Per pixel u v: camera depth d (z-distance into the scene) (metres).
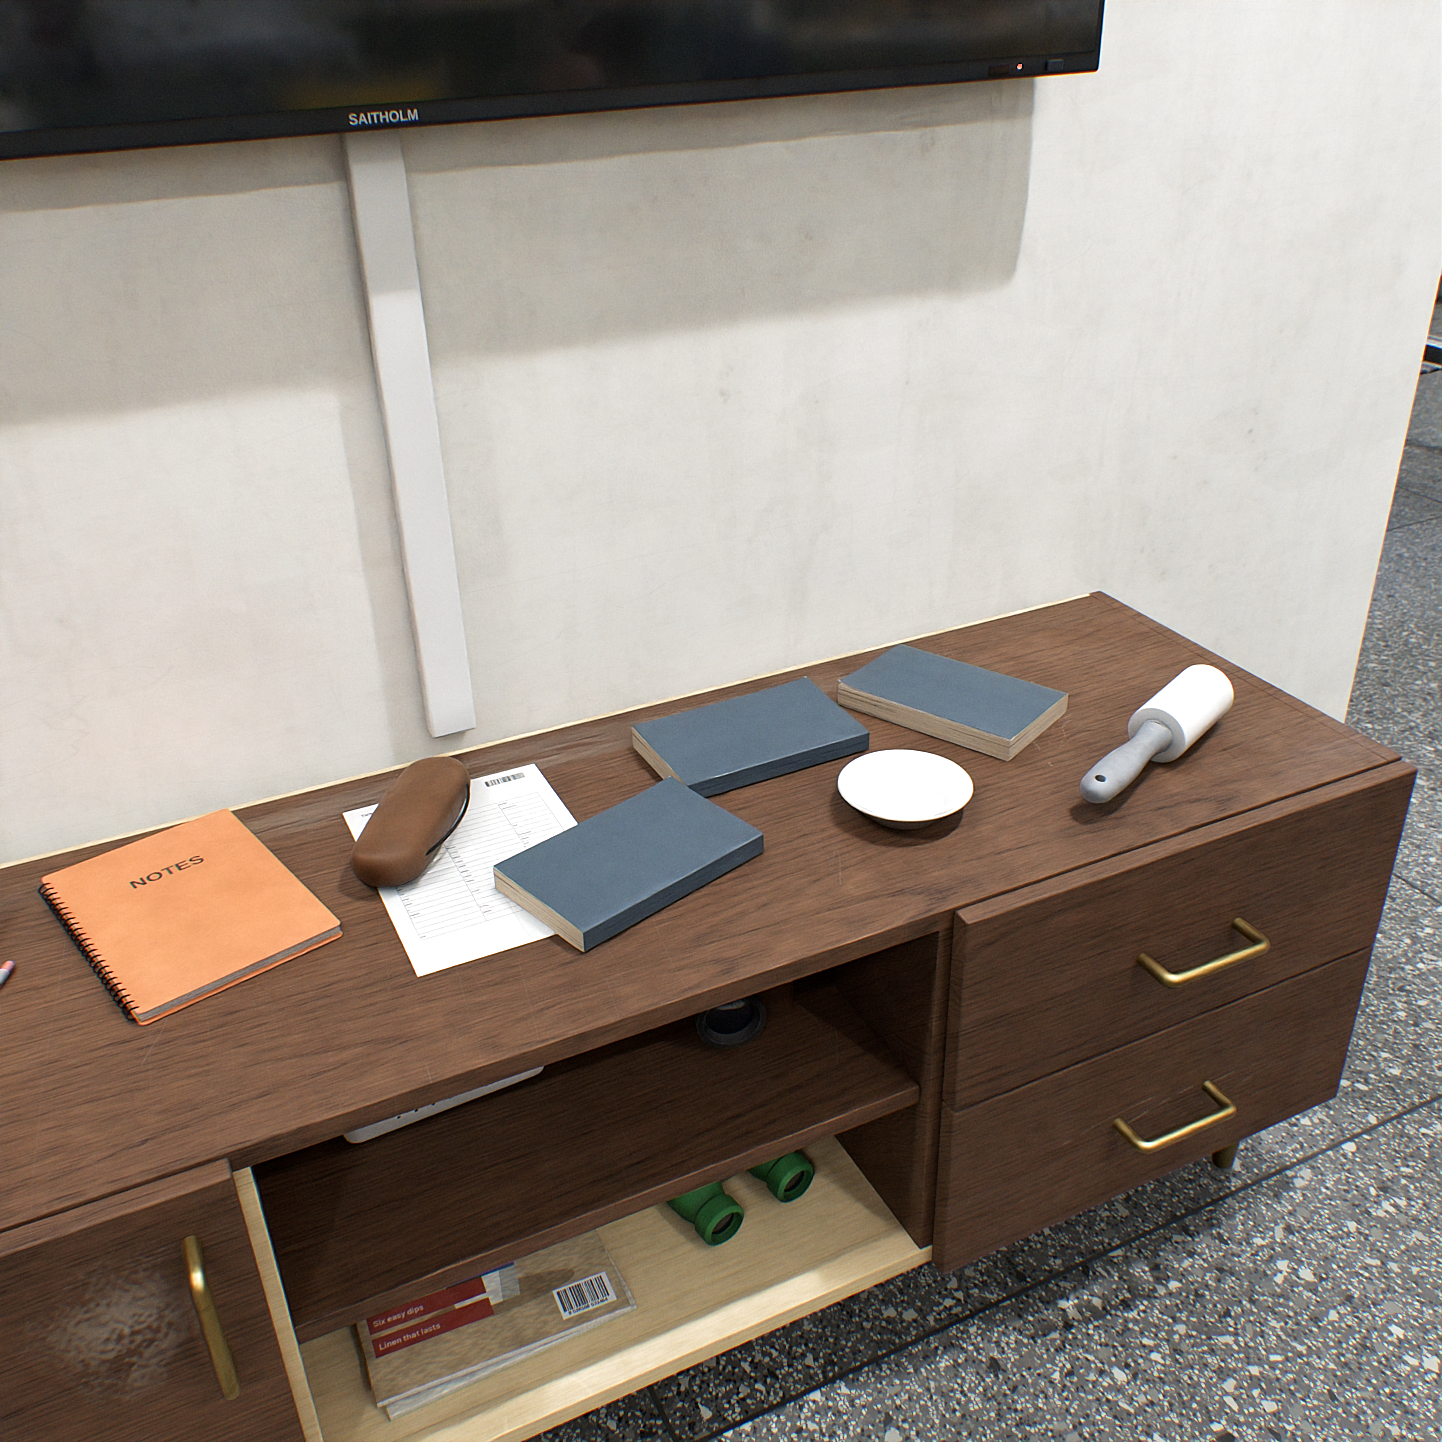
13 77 0.863
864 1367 1.266
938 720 1.244
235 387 1.058
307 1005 0.961
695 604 1.321
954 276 1.290
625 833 1.096
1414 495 3.123
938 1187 1.170
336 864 1.107
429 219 1.067
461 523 1.184
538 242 1.110
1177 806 1.145
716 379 1.230
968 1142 1.138
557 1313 1.149
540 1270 1.187
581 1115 1.111
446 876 1.088
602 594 1.272
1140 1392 1.237
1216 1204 1.415
